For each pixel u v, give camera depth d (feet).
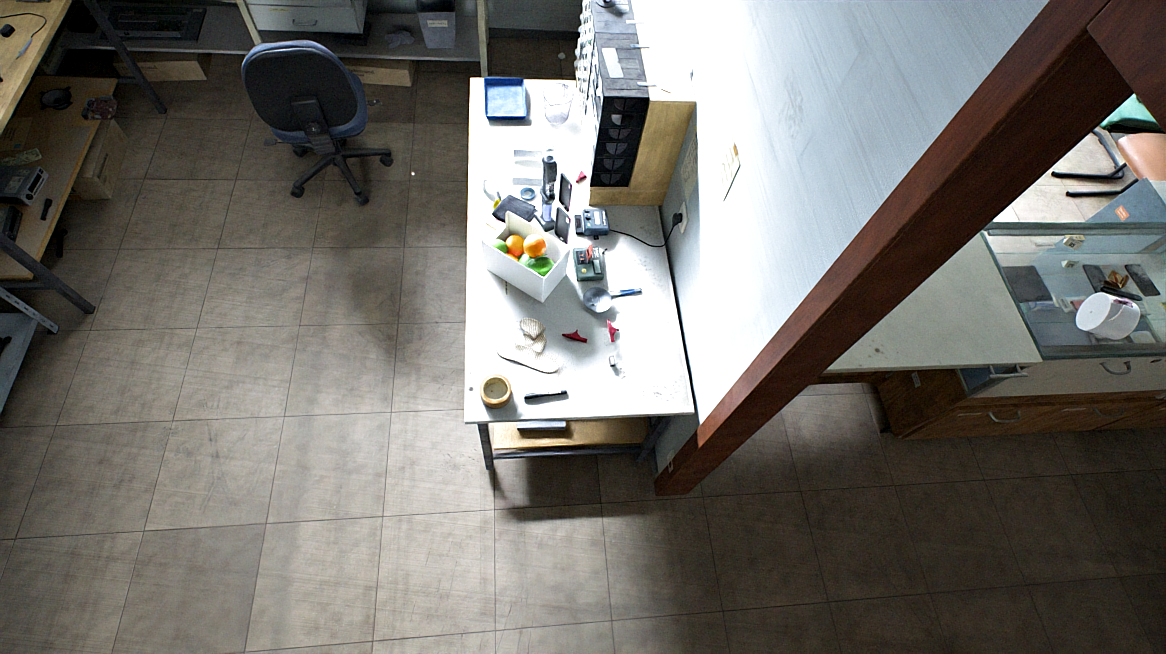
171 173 10.149
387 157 10.556
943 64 2.687
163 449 7.953
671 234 7.276
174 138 10.521
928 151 2.742
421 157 10.867
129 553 7.320
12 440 7.821
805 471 8.685
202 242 9.552
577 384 6.321
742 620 7.635
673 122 6.407
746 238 4.973
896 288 3.496
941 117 2.708
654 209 7.597
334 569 7.458
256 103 8.007
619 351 6.561
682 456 6.900
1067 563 8.408
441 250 9.927
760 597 7.789
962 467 8.957
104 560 7.258
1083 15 1.992
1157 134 10.754
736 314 5.236
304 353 8.809
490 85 8.391
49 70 10.238
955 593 8.057
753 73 4.751
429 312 9.343
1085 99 2.278
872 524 8.402
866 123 3.274
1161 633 8.069
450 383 8.804
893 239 3.032
